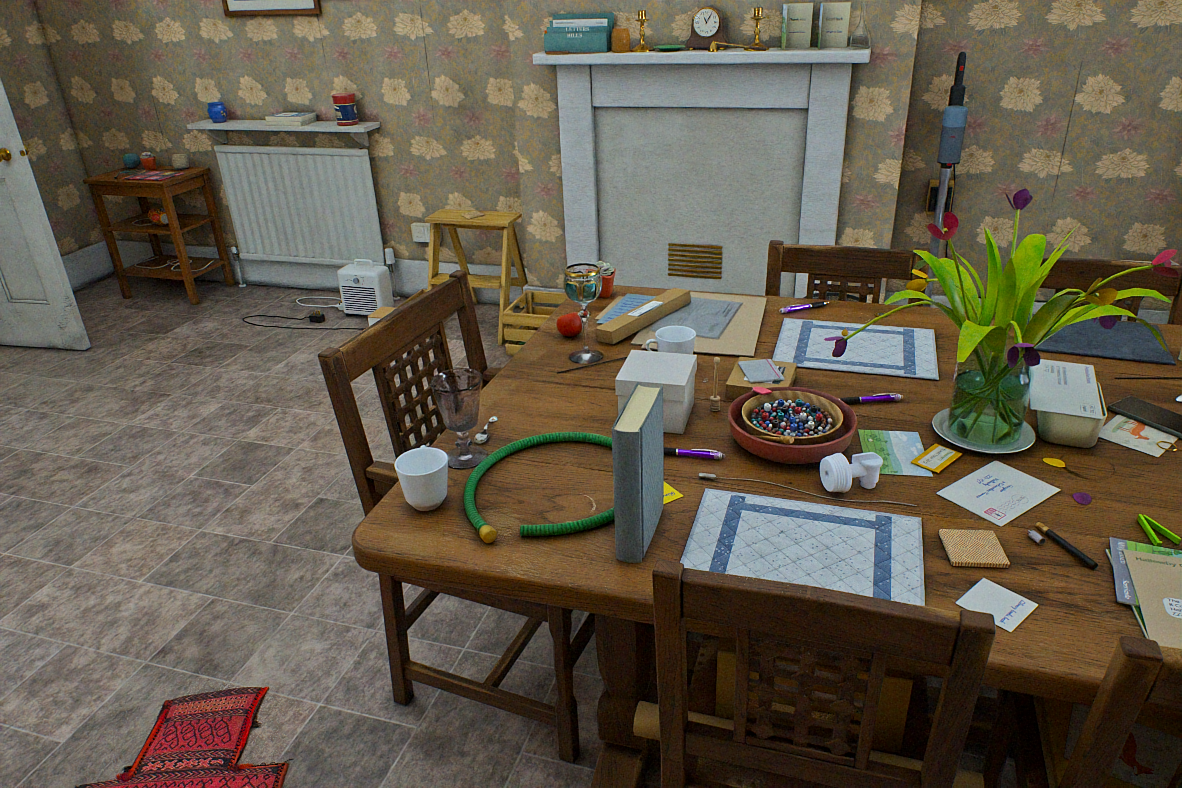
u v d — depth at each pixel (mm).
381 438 3129
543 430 1615
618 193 3592
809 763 1171
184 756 1881
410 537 1330
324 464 2982
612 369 1838
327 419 3276
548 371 1843
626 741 1764
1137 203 3260
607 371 1831
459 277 1972
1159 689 920
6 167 3590
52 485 2930
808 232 3388
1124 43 3046
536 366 1866
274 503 2777
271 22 4000
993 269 1377
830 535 1286
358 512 2713
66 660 2177
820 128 3200
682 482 1438
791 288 3551
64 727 1983
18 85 4313
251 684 2079
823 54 2994
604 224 3673
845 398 1654
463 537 1326
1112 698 941
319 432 3188
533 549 1291
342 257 4395
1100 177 3258
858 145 3233
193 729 1947
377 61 3928
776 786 1267
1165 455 1453
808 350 1874
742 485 1424
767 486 1418
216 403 3435
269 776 1830
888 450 1500
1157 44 3019
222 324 4197
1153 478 1394
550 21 3318
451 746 1892
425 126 4001
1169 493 1356
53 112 4512
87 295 4657
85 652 2200
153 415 3363
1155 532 1269
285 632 2237
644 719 1321
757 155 3351
